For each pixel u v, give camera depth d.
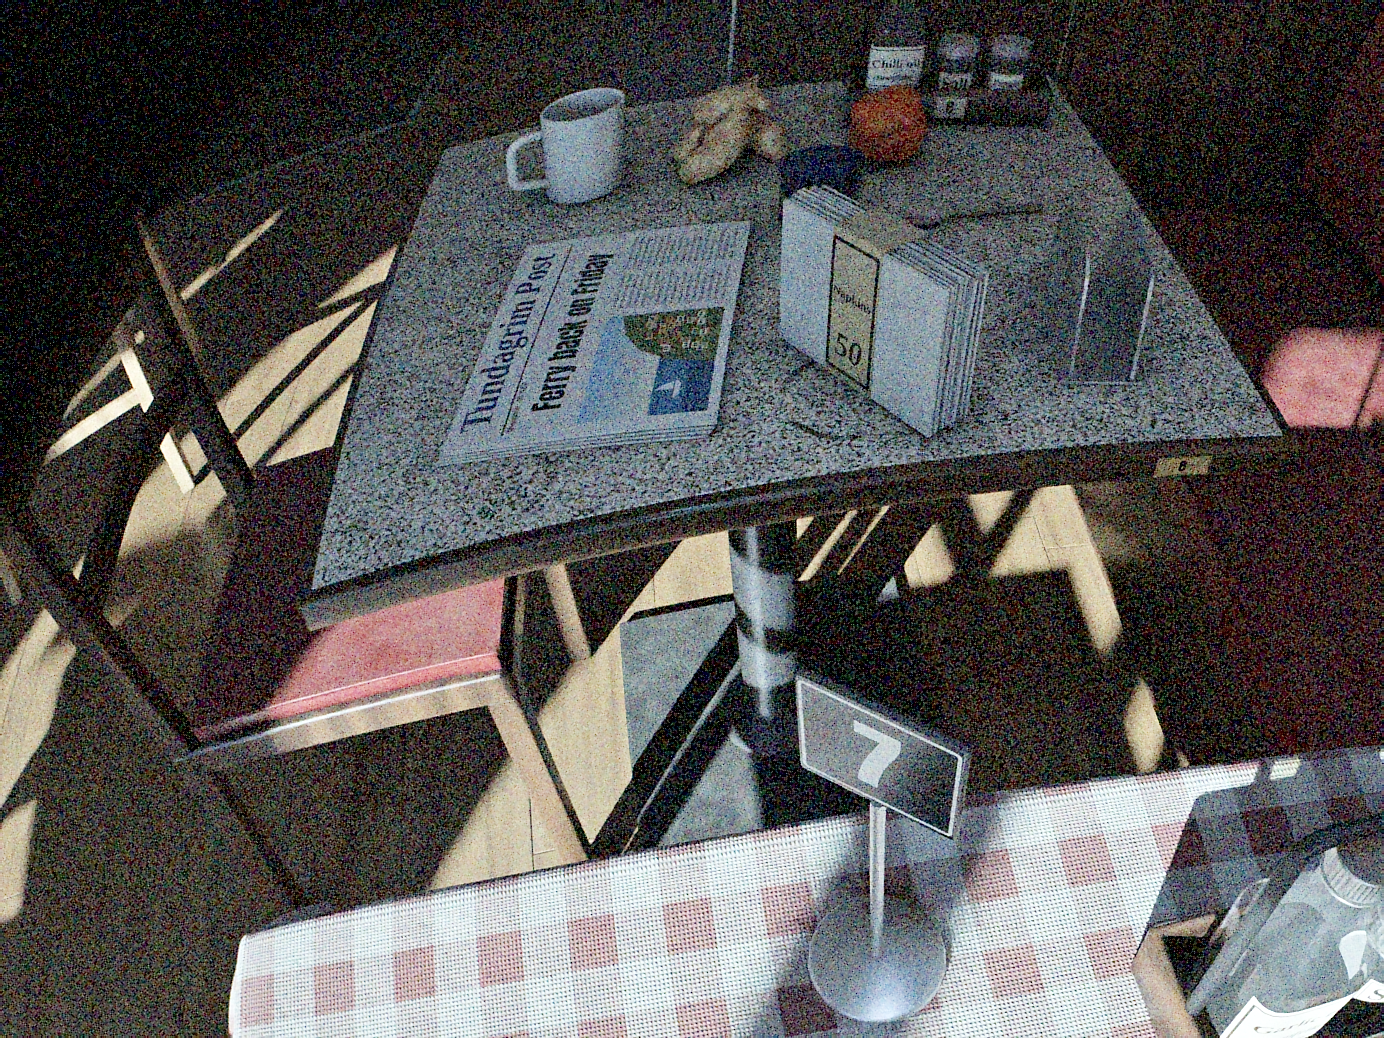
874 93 0.806
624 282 0.699
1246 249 1.389
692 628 1.426
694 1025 0.493
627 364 0.659
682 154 0.777
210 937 1.061
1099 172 0.911
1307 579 1.105
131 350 1.020
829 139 0.862
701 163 0.763
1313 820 0.623
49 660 1.108
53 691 1.093
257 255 1.616
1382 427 1.257
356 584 0.546
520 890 0.495
